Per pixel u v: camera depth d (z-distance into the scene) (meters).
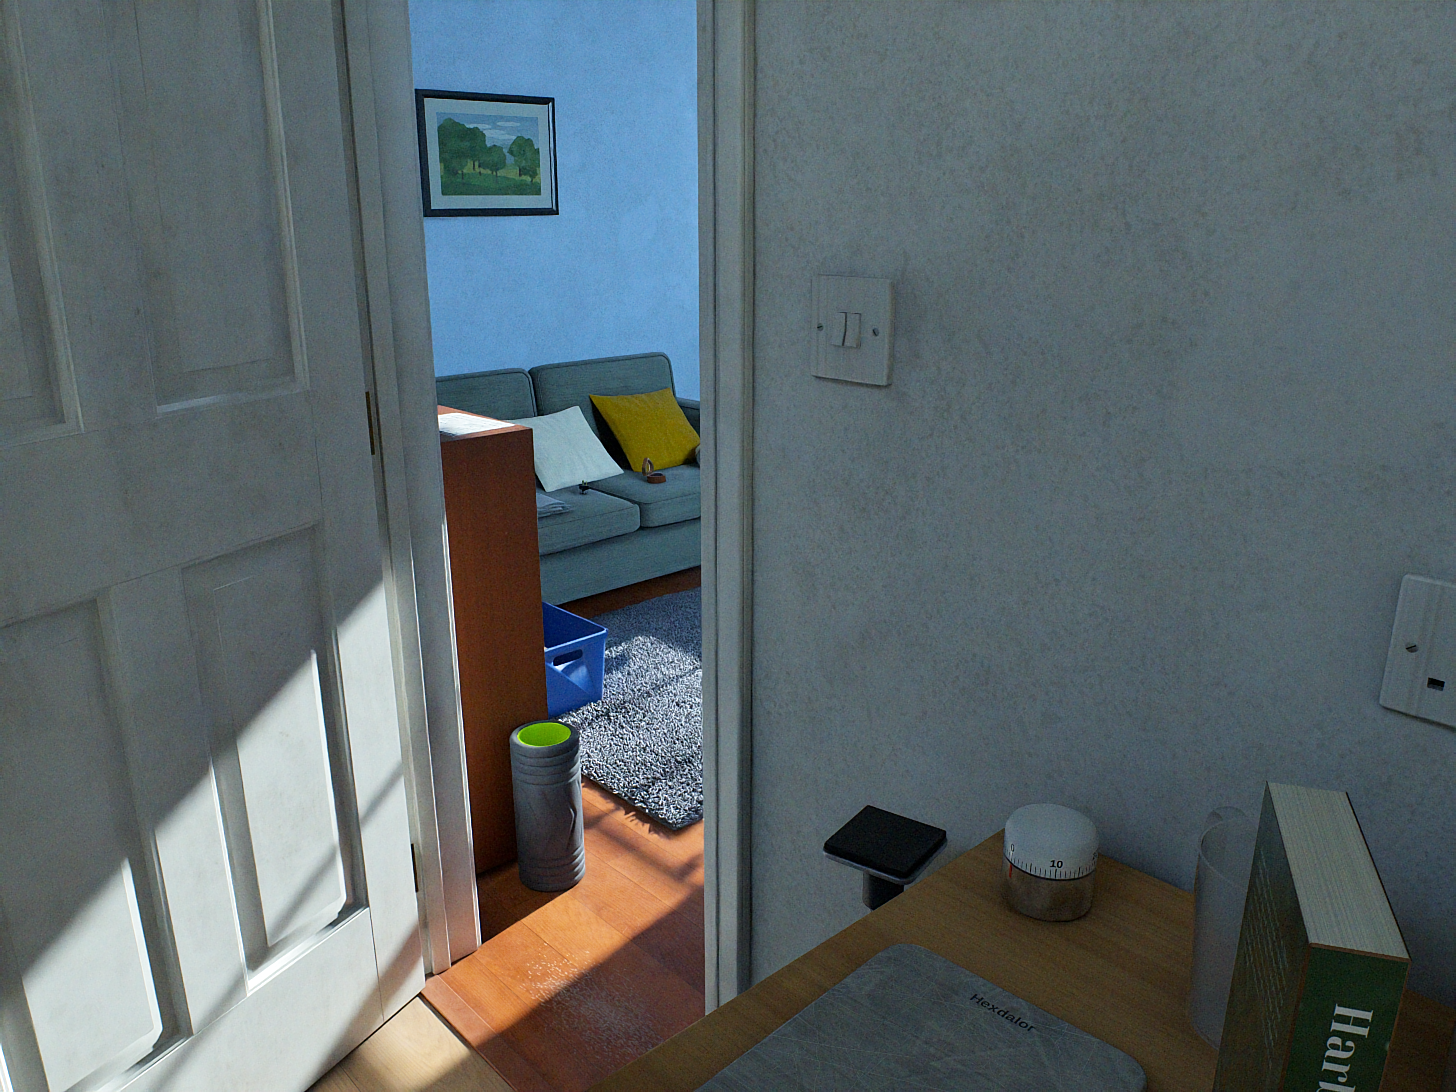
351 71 1.573
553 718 3.019
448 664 1.917
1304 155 0.640
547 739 2.303
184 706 1.450
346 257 1.596
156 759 1.421
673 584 4.151
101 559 1.316
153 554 1.379
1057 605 0.830
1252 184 0.665
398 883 1.881
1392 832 0.680
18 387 1.203
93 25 1.216
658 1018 1.918
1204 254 0.696
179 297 1.367
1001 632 0.874
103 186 1.255
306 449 1.579
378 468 1.750
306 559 1.618
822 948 0.712
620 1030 1.890
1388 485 0.643
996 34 0.771
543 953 2.089
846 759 1.035
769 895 1.164
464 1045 1.855
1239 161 0.668
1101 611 0.803
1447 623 0.626
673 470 4.050
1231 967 0.688
